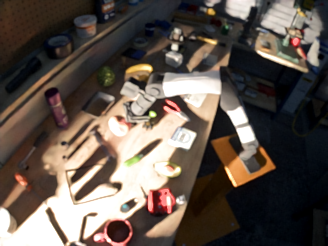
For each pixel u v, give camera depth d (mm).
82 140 851
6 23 545
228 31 2057
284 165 1821
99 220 620
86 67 1132
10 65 619
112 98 1028
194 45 1532
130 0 1169
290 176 1728
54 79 877
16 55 632
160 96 678
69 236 564
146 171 777
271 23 2280
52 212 613
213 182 1086
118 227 607
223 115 2271
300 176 1726
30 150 757
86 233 581
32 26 656
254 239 1311
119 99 1050
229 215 1452
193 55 1422
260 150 889
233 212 1483
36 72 664
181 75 652
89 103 995
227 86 584
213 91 627
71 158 782
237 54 2758
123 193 703
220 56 1452
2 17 521
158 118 979
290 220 1407
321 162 1845
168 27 1679
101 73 1055
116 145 851
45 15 695
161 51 1423
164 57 1369
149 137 896
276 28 2289
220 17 2352
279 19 2202
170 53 1282
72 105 991
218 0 2388
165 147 865
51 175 715
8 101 552
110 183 726
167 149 858
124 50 1398
